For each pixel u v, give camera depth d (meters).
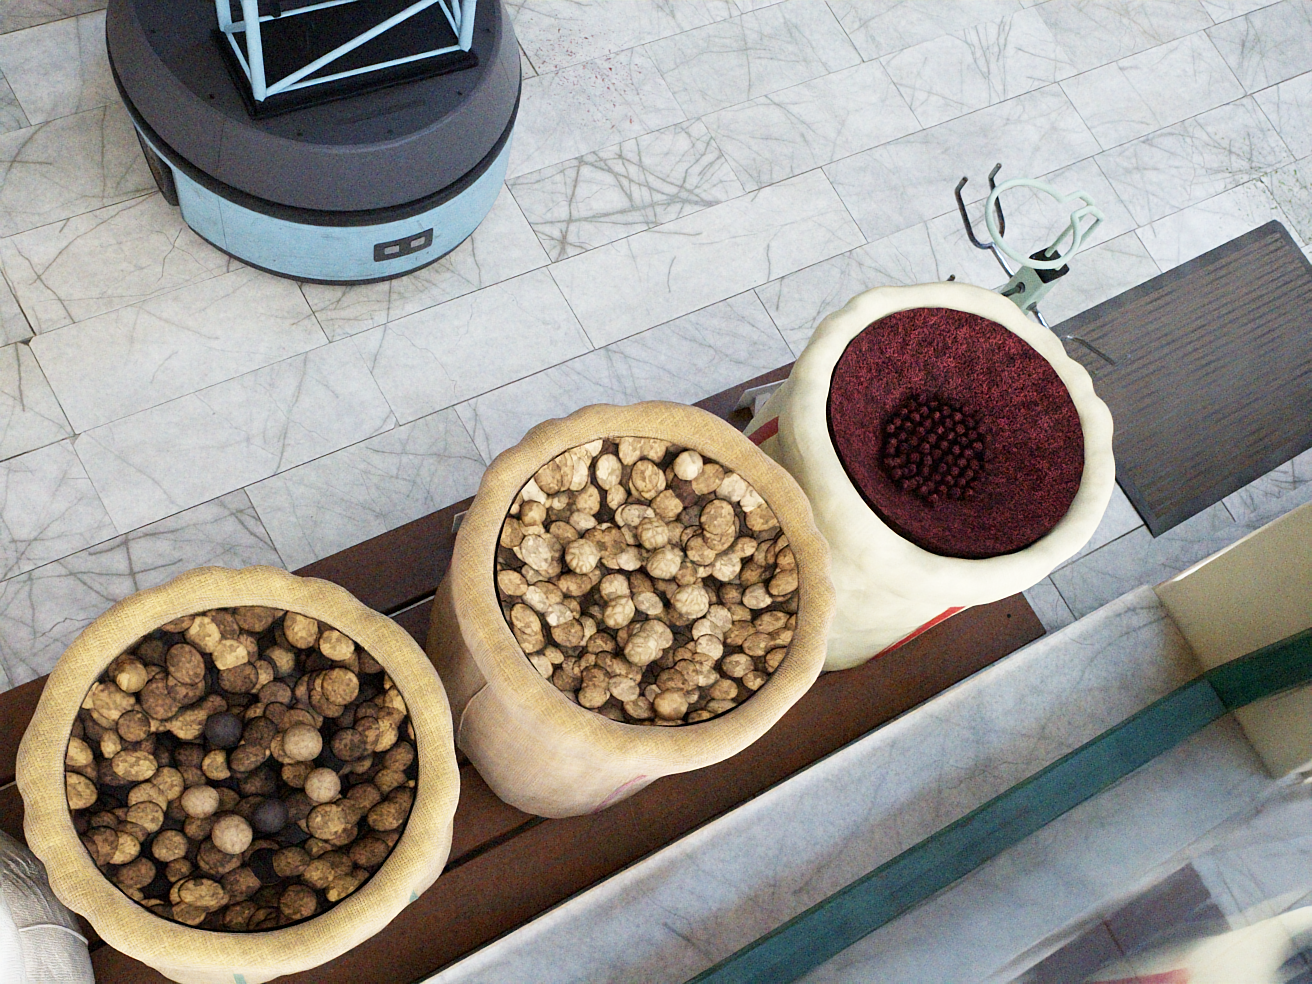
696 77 2.149
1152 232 2.291
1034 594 2.026
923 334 1.355
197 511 1.750
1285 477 2.209
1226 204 2.352
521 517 1.152
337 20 1.632
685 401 1.974
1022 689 1.441
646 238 2.039
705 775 1.528
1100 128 2.331
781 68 2.197
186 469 1.762
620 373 1.961
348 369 1.859
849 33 2.253
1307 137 2.449
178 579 1.083
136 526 1.725
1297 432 2.231
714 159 2.112
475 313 1.932
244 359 1.826
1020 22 2.356
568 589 1.182
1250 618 1.409
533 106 2.058
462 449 1.866
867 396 1.334
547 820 1.469
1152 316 2.226
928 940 1.334
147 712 1.097
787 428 1.293
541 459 1.161
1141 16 2.434
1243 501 2.174
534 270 1.976
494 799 1.461
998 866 1.375
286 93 1.586
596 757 1.115
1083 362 2.164
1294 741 1.435
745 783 1.537
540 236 1.995
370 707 1.133
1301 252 2.353
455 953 1.405
